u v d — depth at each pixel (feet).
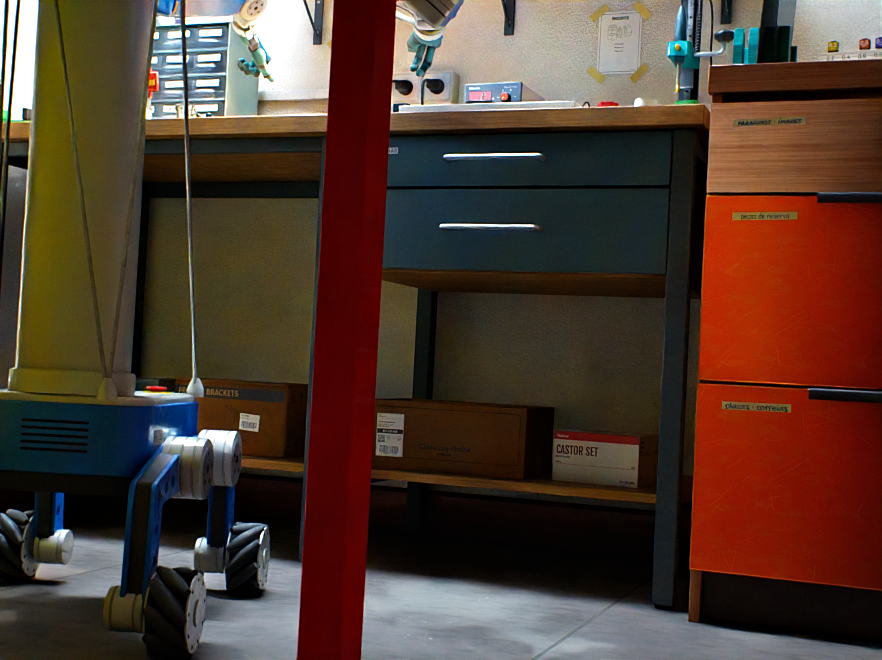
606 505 9.418
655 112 7.293
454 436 8.193
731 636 6.605
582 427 9.580
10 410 5.735
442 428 8.221
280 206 10.618
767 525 6.747
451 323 10.007
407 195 7.951
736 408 6.834
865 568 6.560
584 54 9.715
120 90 5.819
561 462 8.082
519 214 7.675
